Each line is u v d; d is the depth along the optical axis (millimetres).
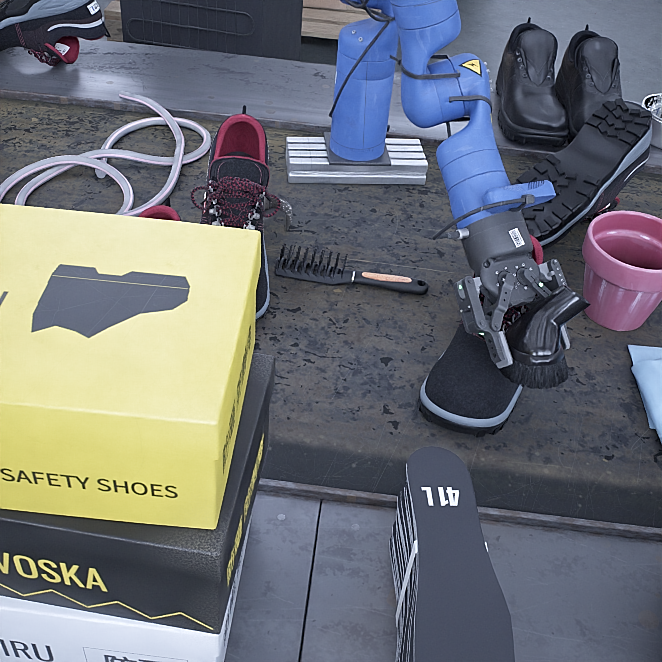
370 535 878
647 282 1068
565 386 1069
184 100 1578
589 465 972
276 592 820
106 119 1503
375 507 906
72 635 676
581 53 1577
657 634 813
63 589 641
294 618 800
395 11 906
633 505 932
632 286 1077
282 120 1521
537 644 797
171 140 1462
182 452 525
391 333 1121
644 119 1258
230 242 644
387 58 1258
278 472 932
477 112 937
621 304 1116
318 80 1684
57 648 702
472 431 965
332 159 1362
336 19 3518
